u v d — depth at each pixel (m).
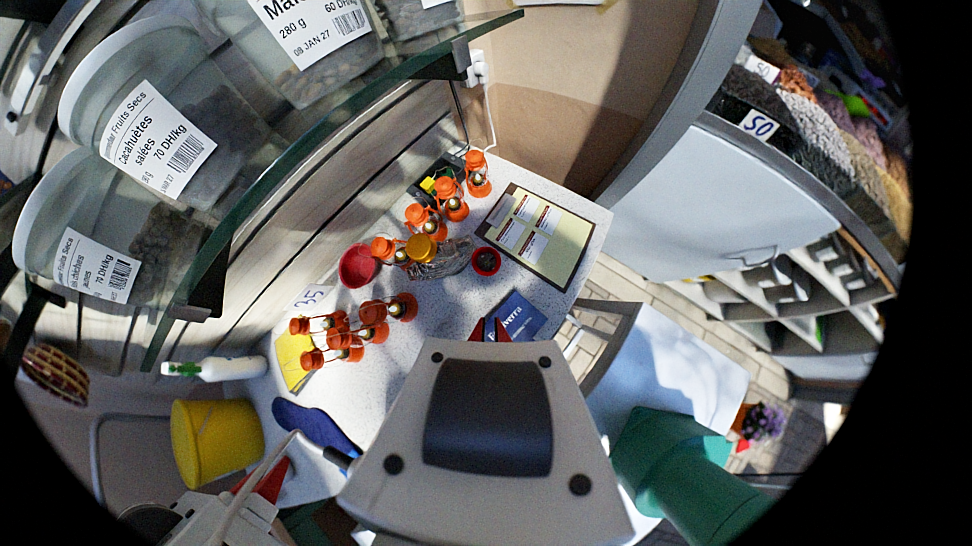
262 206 0.194
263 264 0.239
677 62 0.148
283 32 0.065
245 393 0.166
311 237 0.312
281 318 0.308
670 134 0.187
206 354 0.149
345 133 0.271
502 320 0.216
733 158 0.131
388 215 0.422
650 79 0.212
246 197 0.063
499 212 0.336
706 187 0.210
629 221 0.498
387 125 0.322
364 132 0.295
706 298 0.309
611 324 0.569
